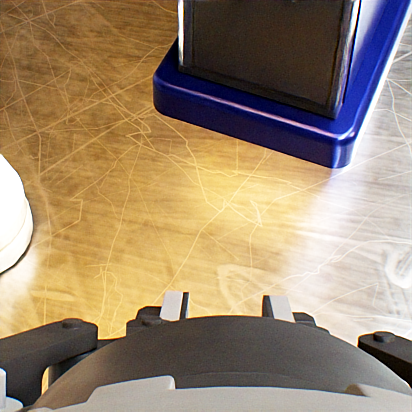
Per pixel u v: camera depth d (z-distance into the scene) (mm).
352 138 327
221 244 318
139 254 318
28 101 367
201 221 325
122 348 134
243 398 66
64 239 324
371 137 344
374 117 351
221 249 317
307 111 334
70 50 384
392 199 326
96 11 398
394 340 216
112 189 336
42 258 319
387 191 328
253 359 117
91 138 352
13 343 209
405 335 291
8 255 312
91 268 315
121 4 400
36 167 345
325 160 334
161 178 338
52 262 318
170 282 310
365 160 338
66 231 326
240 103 339
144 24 391
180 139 349
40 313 305
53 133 355
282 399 65
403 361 201
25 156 349
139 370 119
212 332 130
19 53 384
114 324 301
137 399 69
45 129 357
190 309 303
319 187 331
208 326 133
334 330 294
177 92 346
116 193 335
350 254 312
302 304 301
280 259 313
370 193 328
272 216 324
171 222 325
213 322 135
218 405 64
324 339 132
